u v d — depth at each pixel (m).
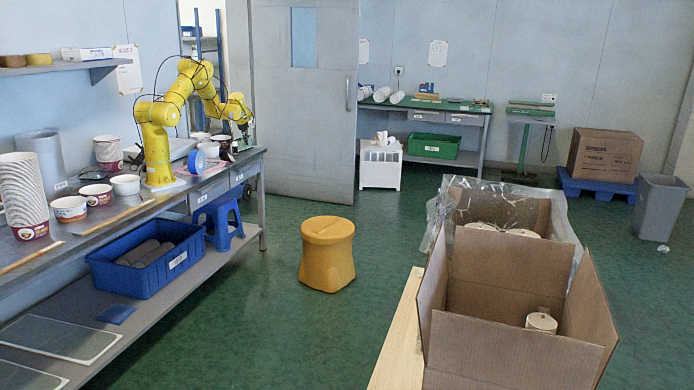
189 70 2.477
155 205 2.219
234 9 4.141
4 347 2.131
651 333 2.698
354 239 3.740
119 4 2.754
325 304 2.875
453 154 5.242
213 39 6.126
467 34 5.300
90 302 2.481
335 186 4.384
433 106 5.076
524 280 1.338
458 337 0.971
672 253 3.675
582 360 0.897
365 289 3.049
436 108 4.969
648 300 3.026
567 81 5.146
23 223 1.797
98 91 2.693
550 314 1.343
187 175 2.645
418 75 5.615
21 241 1.832
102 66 2.402
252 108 4.425
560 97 5.220
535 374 0.950
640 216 3.901
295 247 3.578
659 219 3.794
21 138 2.206
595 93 5.101
